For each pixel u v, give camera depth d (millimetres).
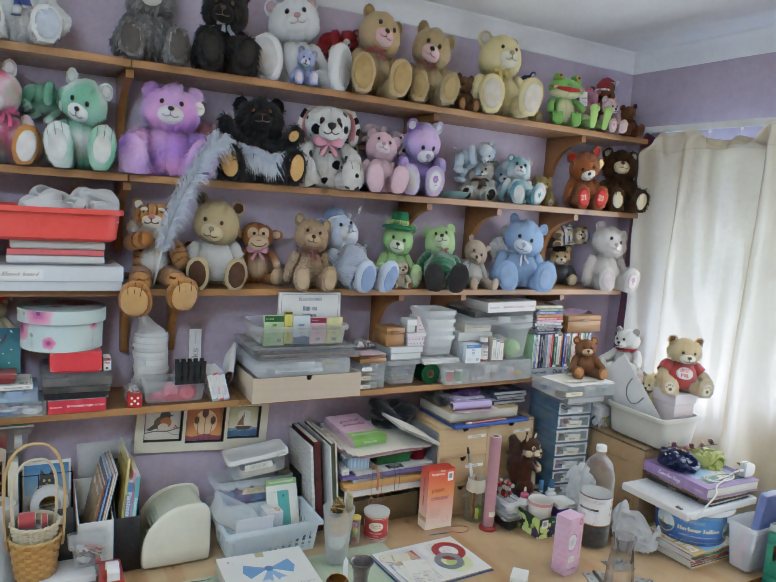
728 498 2076
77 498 1923
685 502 2059
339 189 1983
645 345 2621
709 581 1978
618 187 2455
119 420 1980
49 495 1776
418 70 2002
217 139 1721
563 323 2502
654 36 2448
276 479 2097
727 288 2306
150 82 1751
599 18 2279
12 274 1567
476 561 1995
